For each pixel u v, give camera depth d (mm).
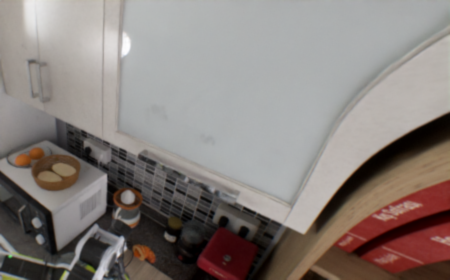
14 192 1024
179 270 1028
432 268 549
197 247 1000
